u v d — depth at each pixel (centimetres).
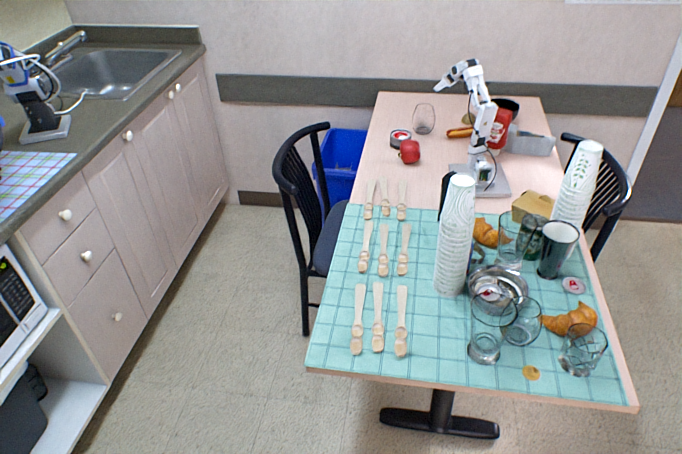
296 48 217.8
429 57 211.1
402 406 179.6
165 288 209.2
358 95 225.8
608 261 234.8
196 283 232.6
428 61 212.2
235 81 231.0
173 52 213.4
